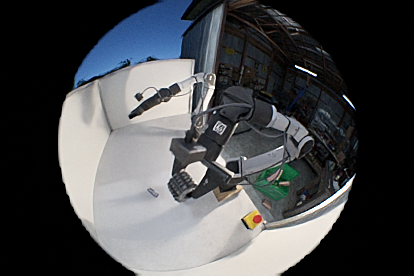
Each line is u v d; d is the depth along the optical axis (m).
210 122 0.180
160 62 0.522
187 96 0.860
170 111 0.886
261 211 0.933
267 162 0.272
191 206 0.356
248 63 3.168
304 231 0.066
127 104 0.610
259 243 0.171
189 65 0.648
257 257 0.094
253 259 0.093
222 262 0.135
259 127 2.644
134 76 0.489
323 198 0.309
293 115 3.718
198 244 0.223
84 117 0.214
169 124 0.802
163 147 0.593
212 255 0.183
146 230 0.219
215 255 0.183
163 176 0.444
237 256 0.148
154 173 0.445
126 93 0.542
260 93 2.198
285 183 0.921
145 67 0.489
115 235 0.116
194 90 2.255
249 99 0.157
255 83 3.851
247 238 0.242
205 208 0.356
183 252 0.183
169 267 0.100
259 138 2.196
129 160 0.465
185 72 0.683
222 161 0.570
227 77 3.361
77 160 0.137
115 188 0.307
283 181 0.966
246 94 0.156
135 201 0.305
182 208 0.341
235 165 0.349
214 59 1.140
